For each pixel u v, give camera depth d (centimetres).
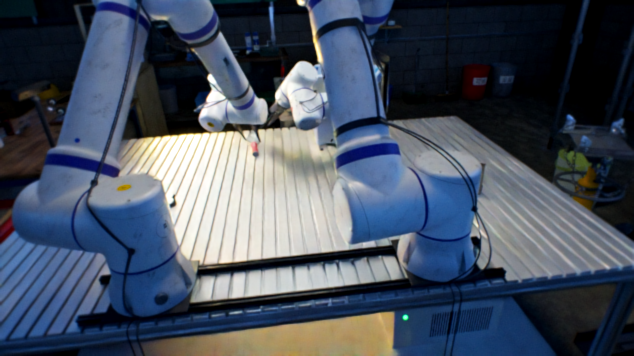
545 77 579.7
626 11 484.0
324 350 153.0
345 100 88.7
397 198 83.4
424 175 86.6
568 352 174.8
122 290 78.9
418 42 526.9
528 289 102.8
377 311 98.7
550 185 142.1
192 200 140.4
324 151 177.3
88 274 105.4
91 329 88.2
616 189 305.7
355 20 91.5
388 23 487.2
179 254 92.9
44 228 83.3
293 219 127.0
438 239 91.7
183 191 146.8
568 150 203.5
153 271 85.8
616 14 498.3
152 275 86.0
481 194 137.8
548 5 530.7
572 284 103.9
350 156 85.9
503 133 422.7
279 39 497.9
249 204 136.6
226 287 99.3
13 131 208.7
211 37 110.6
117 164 94.1
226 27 481.9
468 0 513.0
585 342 167.6
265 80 518.9
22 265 109.7
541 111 487.4
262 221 126.7
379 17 109.1
